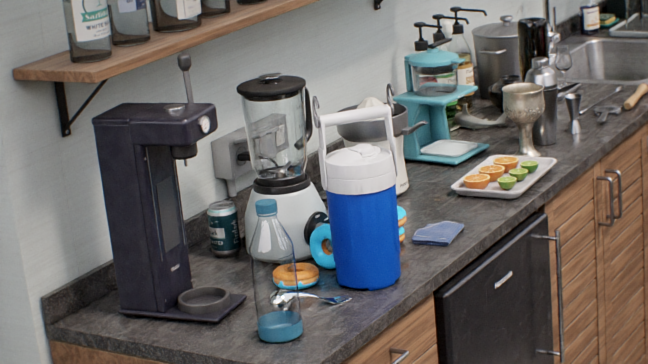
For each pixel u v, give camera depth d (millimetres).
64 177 2764
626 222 3840
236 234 3010
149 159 2626
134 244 2677
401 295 2717
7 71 2602
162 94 3011
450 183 3377
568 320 3520
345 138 3268
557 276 3270
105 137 2626
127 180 2636
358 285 2753
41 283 2729
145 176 2619
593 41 4770
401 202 3271
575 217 3502
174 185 2716
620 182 3633
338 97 3632
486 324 3035
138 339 2626
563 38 4851
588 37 4822
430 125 3685
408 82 3583
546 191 3263
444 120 3664
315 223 2936
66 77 2537
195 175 3135
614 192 3736
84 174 2815
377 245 2727
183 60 2649
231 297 2748
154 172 2645
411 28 3940
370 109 2713
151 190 2637
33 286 2710
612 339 3823
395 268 2769
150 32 2819
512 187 3264
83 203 2819
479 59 4110
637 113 3827
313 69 3519
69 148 2770
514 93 3443
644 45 4690
